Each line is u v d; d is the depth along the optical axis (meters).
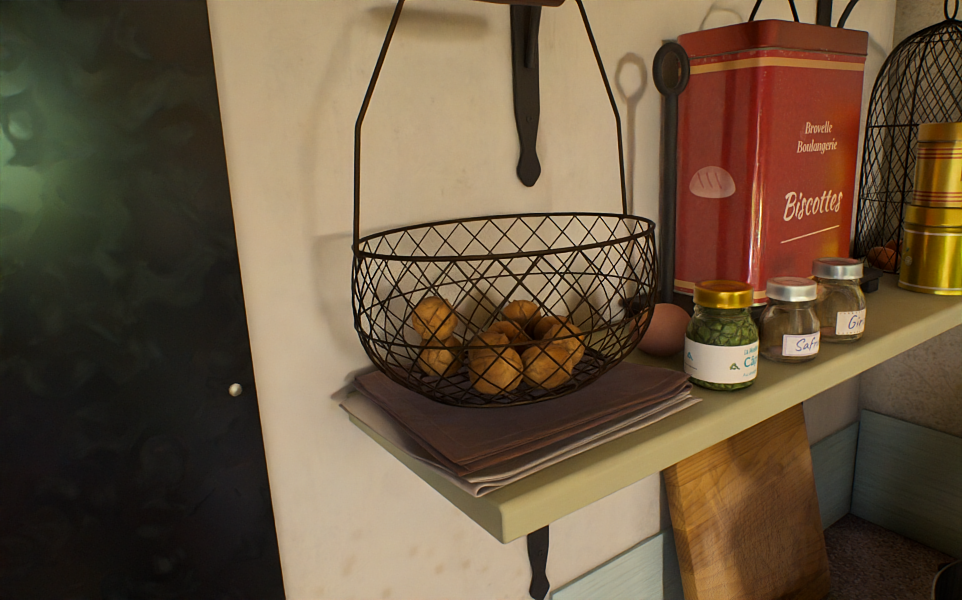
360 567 0.515
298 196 0.437
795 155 0.574
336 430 0.483
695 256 0.616
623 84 0.592
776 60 0.534
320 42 0.428
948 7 0.807
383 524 0.521
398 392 0.441
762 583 0.766
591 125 0.578
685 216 0.617
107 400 0.385
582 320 0.612
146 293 0.388
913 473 0.931
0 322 0.348
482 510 0.338
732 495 0.748
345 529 0.501
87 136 0.357
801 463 0.828
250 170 0.416
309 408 0.468
